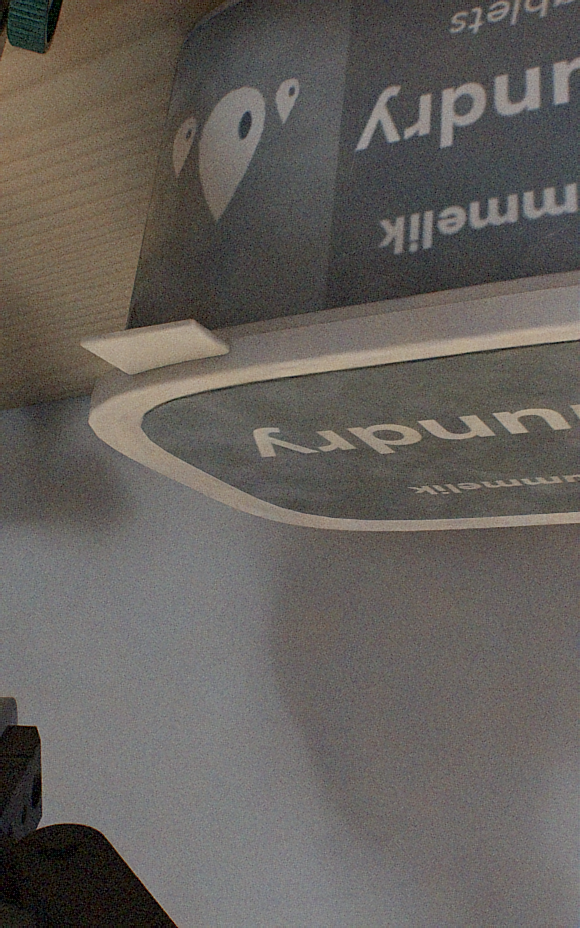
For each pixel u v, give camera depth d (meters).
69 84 0.325
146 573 0.544
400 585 0.466
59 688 0.553
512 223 0.215
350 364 0.222
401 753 0.444
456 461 0.287
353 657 0.468
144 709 0.520
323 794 0.457
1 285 0.465
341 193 0.239
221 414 0.262
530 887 0.401
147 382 0.245
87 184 0.380
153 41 0.304
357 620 0.472
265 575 0.505
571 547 0.430
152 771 0.507
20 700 0.565
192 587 0.526
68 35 0.303
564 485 0.302
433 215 0.225
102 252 0.429
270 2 0.272
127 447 0.289
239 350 0.232
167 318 0.255
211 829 0.481
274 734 0.478
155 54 0.309
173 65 0.313
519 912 0.401
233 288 0.245
